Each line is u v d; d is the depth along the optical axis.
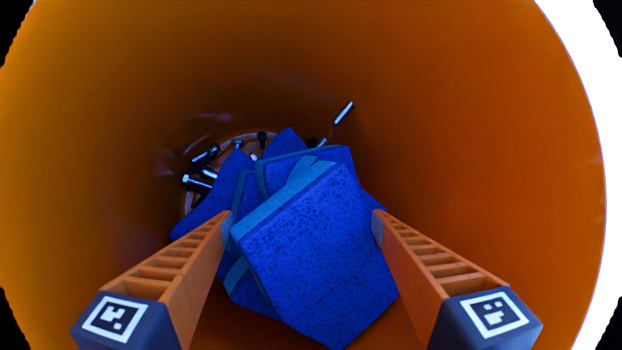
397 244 0.116
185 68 0.182
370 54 0.190
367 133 0.257
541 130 0.114
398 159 0.235
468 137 0.164
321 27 0.182
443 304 0.072
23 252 0.062
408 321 0.158
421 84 0.180
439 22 0.140
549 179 0.110
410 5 0.142
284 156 0.199
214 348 0.154
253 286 0.159
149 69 0.154
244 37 0.186
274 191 0.187
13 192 0.062
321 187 0.141
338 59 0.208
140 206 0.197
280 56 0.214
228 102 0.257
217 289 0.264
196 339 0.153
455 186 0.179
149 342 0.056
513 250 0.123
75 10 0.074
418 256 0.100
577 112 0.090
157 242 0.214
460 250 0.161
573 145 0.095
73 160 0.113
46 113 0.085
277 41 0.197
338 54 0.203
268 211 0.140
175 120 0.219
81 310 0.086
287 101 0.276
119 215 0.162
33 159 0.079
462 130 0.167
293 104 0.280
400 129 0.220
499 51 0.122
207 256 0.112
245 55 0.205
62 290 0.080
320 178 0.143
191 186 0.290
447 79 0.162
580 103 0.087
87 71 0.106
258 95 0.263
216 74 0.211
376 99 0.222
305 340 0.188
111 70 0.124
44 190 0.087
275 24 0.180
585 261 0.076
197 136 0.271
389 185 0.253
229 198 0.242
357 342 0.167
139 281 0.078
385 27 0.165
